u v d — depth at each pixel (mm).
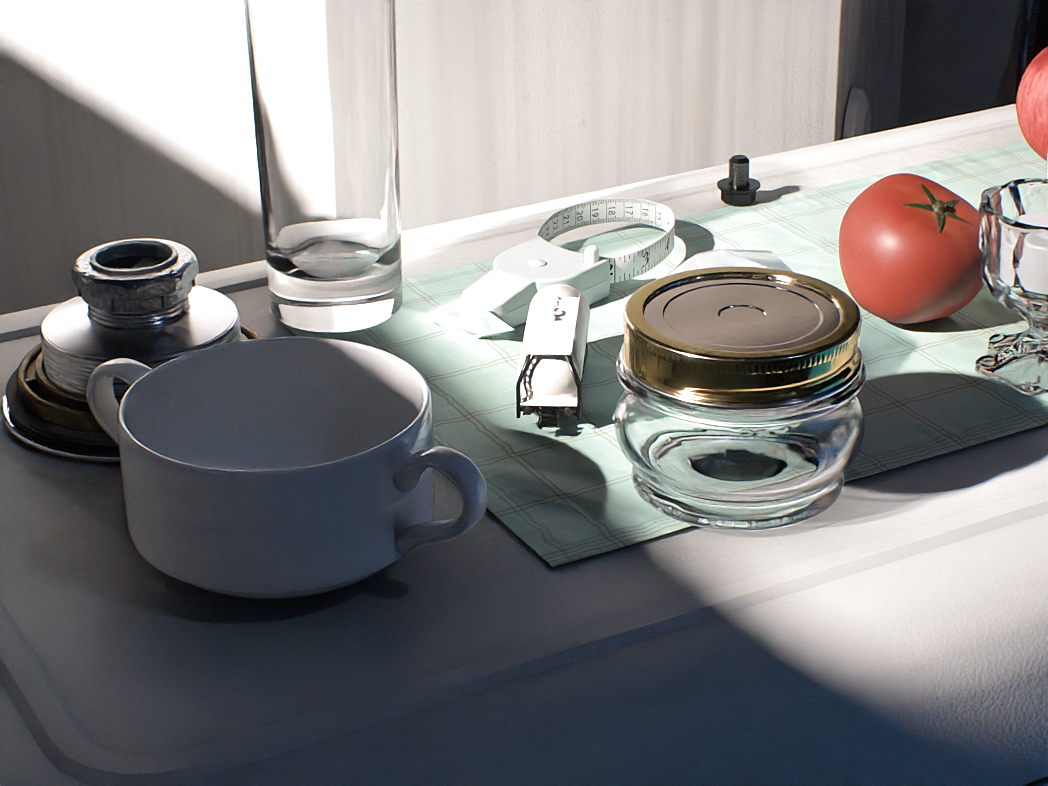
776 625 706
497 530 762
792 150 1132
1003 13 1615
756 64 1181
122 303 820
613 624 700
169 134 1099
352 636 701
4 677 680
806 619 710
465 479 687
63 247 1146
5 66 1110
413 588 727
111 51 1088
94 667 687
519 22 1099
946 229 879
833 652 700
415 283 960
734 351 728
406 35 1071
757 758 685
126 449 704
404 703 662
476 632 702
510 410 843
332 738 650
